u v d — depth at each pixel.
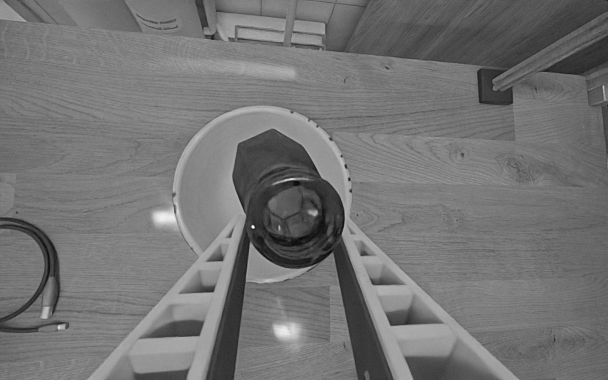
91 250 0.405
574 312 0.517
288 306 0.440
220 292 0.069
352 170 0.479
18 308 0.384
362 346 0.067
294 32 1.097
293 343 0.435
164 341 0.056
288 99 0.474
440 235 0.491
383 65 0.508
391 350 0.055
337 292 0.454
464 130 0.520
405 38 1.004
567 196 0.540
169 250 0.421
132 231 0.416
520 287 0.505
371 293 0.069
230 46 0.468
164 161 0.433
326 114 0.482
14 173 0.400
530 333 0.499
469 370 0.056
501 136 0.531
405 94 0.509
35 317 0.386
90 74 0.429
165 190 0.429
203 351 0.054
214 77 0.458
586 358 0.511
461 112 0.523
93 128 0.422
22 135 0.406
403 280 0.074
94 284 0.401
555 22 0.916
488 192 0.515
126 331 0.401
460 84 0.529
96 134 0.422
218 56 0.463
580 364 0.508
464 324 0.482
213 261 0.085
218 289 0.070
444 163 0.507
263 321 0.432
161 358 0.055
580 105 0.567
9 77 0.411
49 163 0.408
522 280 0.507
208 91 0.454
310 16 1.104
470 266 0.494
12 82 0.411
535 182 0.533
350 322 0.080
